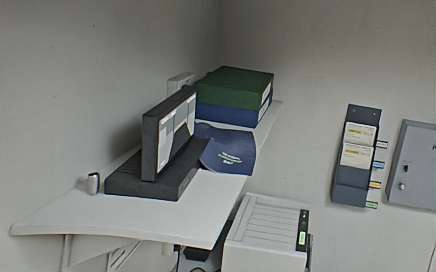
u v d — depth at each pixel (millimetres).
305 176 1683
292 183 1699
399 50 1471
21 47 574
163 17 977
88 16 685
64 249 763
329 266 1828
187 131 885
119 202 702
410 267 1792
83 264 845
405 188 1555
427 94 1519
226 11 1475
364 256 1794
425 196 1559
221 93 1151
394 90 1524
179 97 802
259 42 1504
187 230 651
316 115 1585
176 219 676
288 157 1659
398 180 1545
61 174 698
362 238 1763
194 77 1186
